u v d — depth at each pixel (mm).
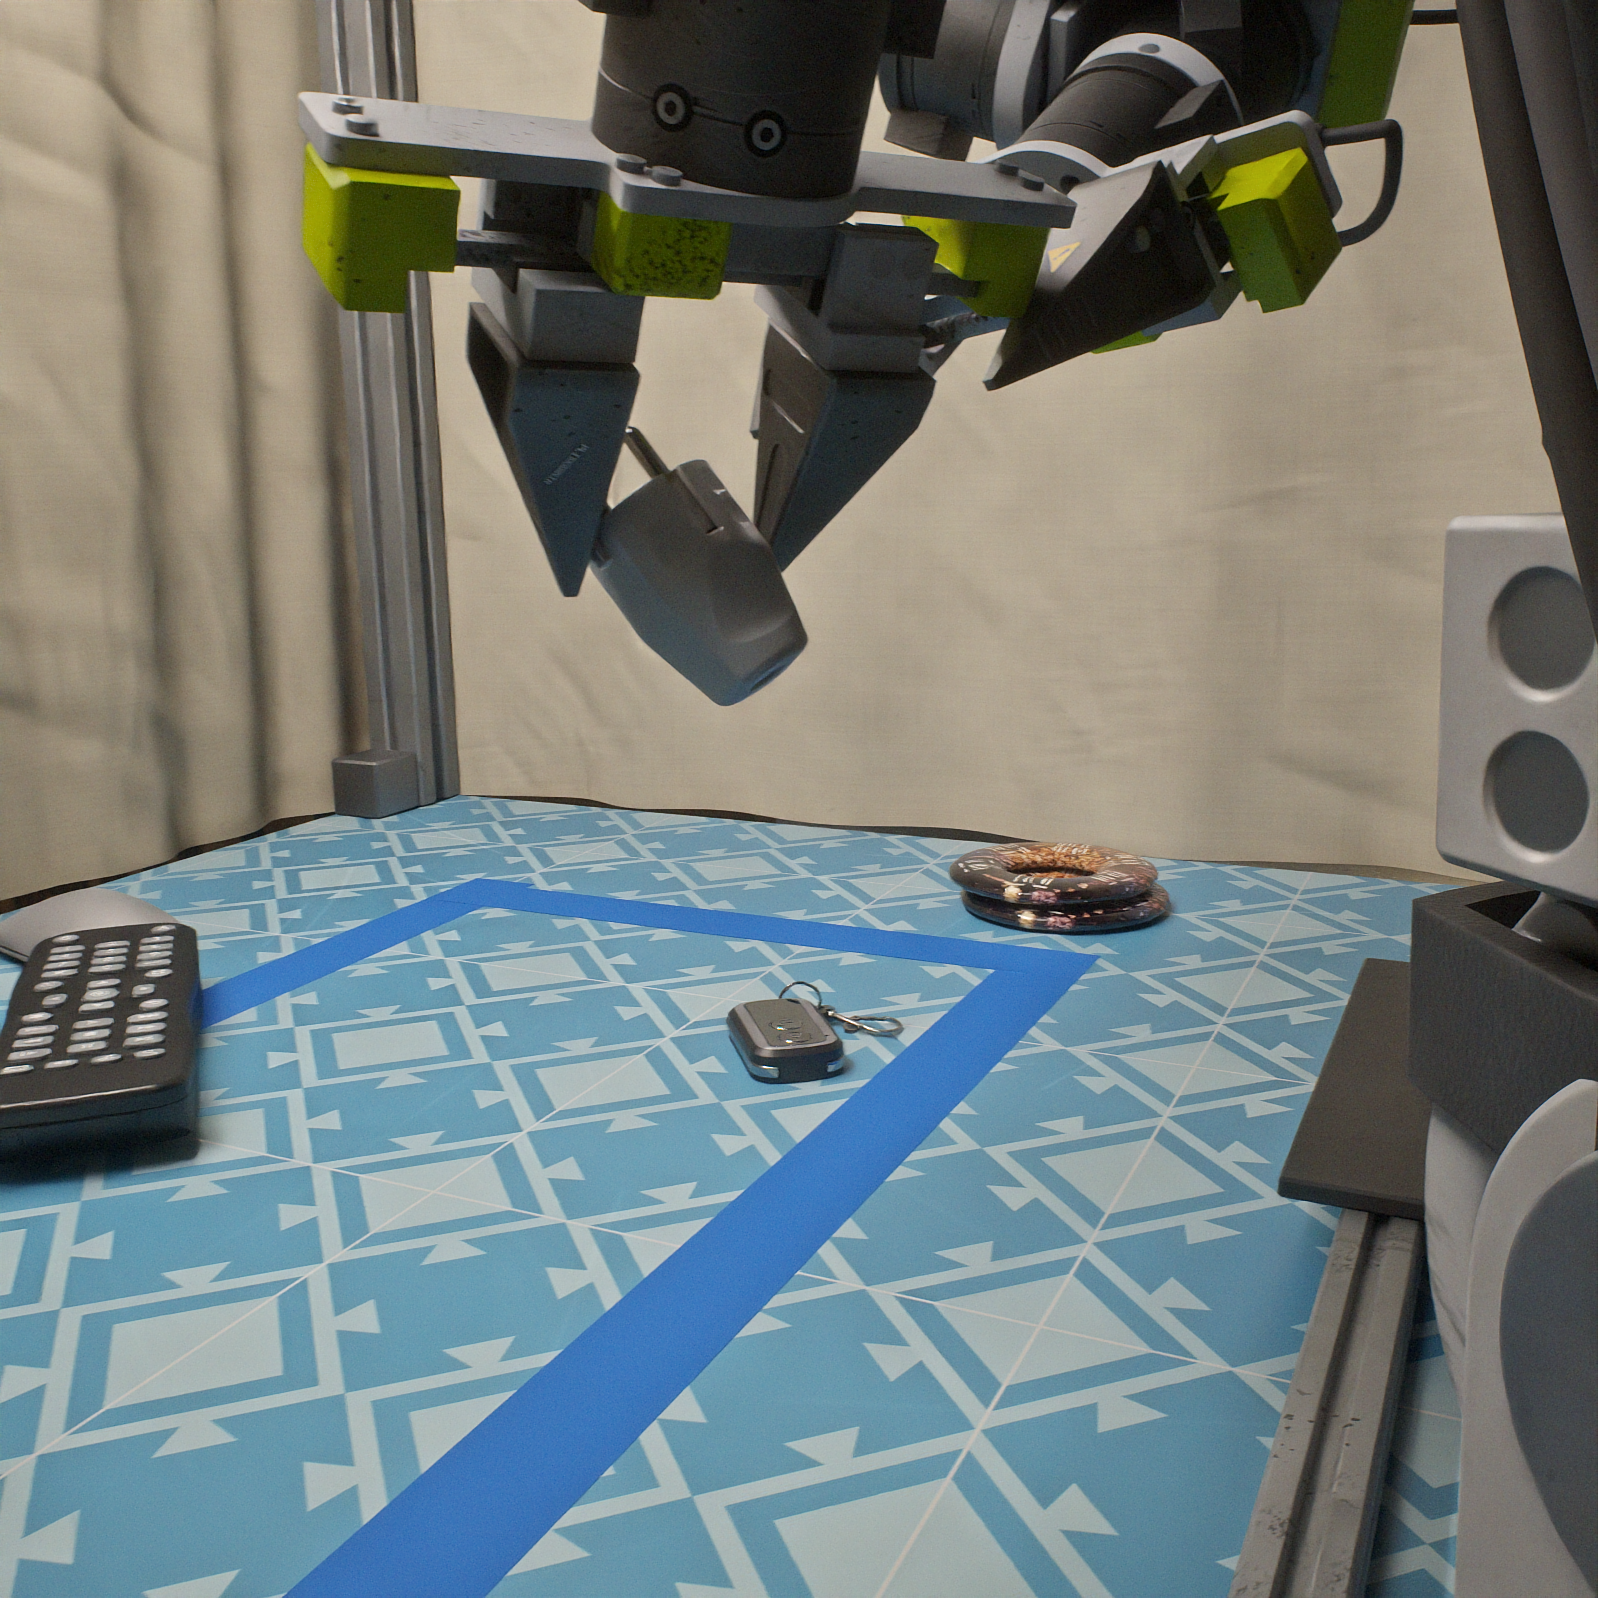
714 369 935
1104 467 835
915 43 313
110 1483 344
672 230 299
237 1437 360
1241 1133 510
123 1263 439
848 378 337
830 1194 473
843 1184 479
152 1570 317
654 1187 480
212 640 918
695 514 351
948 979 665
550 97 943
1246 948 699
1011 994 645
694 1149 506
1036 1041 593
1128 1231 447
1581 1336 104
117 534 840
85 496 825
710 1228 453
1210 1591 306
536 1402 371
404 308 292
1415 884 797
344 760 986
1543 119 91
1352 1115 458
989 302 363
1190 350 801
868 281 334
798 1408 367
